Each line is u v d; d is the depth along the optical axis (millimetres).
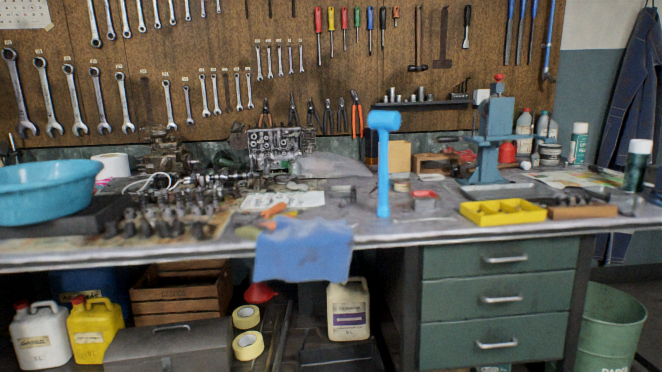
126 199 1290
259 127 1839
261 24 1804
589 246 1155
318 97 1915
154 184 1586
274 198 1392
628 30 2005
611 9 1969
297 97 1906
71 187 1076
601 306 1591
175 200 1383
